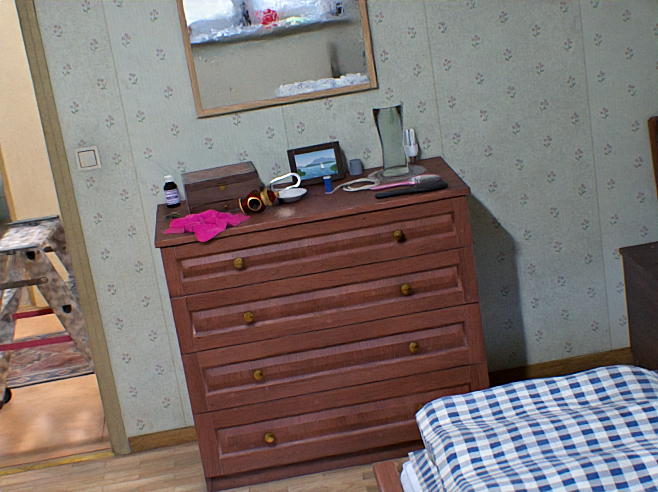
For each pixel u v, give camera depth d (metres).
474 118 4.447
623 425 2.708
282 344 4.102
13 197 6.307
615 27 4.408
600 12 4.389
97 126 4.327
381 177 4.296
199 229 3.969
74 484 4.471
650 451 2.583
